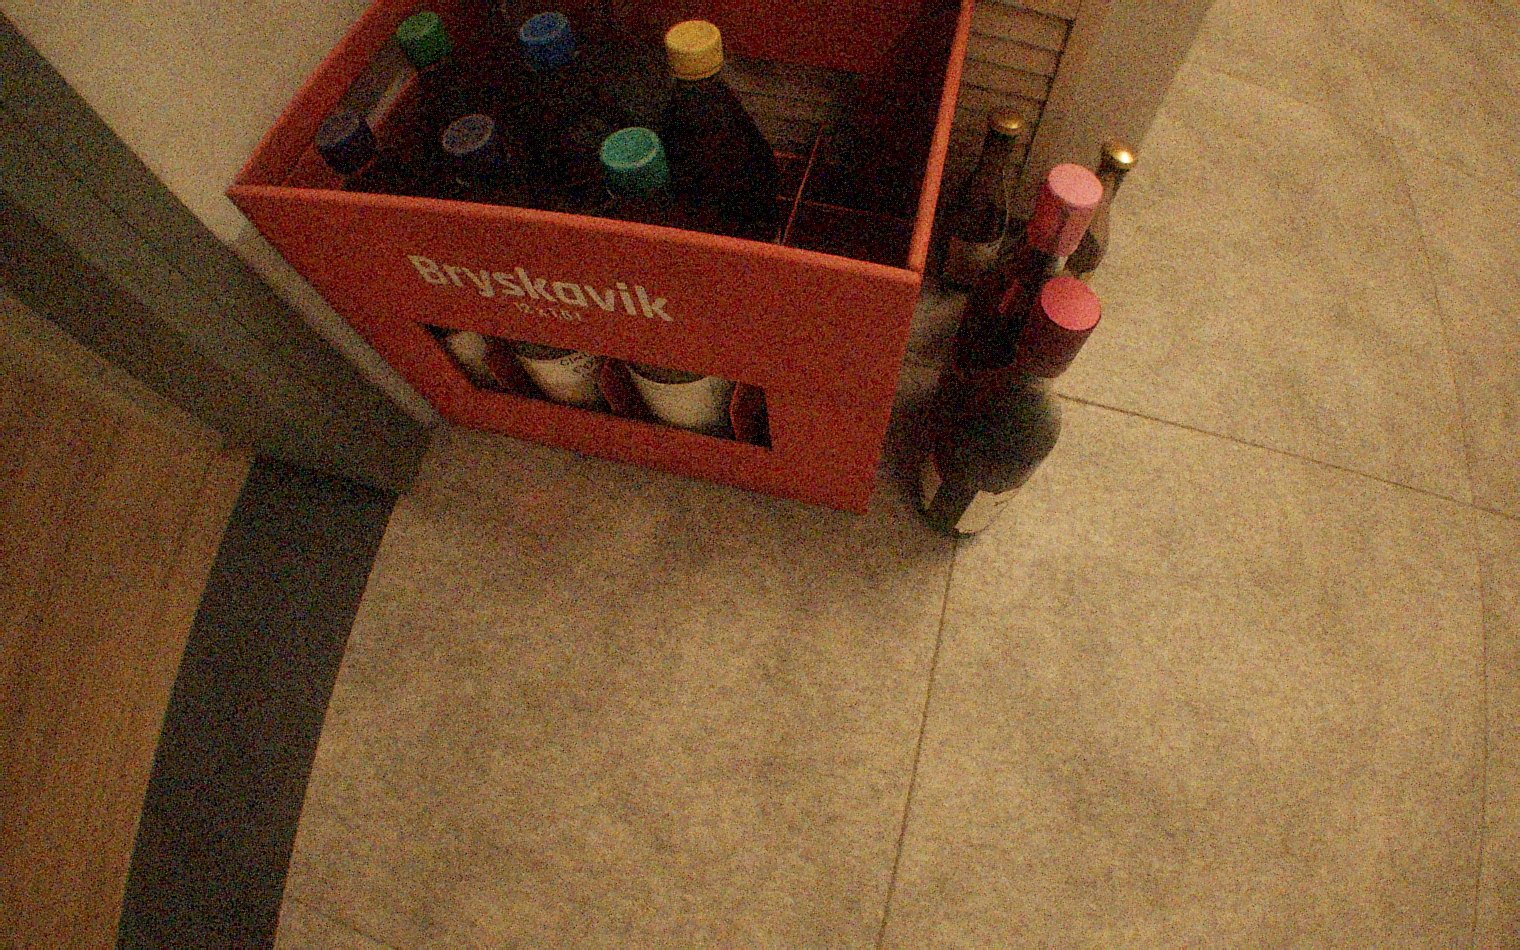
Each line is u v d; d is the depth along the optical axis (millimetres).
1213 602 592
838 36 479
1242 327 701
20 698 470
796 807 518
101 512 551
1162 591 594
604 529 587
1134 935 489
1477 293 762
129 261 261
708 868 497
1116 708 556
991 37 492
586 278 331
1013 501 616
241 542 556
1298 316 714
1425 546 624
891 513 606
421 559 566
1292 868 509
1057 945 486
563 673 542
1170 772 538
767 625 567
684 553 584
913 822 518
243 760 487
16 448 566
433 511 582
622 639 555
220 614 530
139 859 438
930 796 526
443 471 595
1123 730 550
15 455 563
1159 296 706
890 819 518
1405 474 652
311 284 385
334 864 467
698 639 560
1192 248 735
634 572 575
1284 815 526
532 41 344
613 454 581
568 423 532
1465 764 543
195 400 448
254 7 294
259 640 526
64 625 504
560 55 359
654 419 533
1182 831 521
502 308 375
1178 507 623
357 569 558
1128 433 646
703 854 500
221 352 342
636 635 557
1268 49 906
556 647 549
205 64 277
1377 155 840
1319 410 671
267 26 309
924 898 497
